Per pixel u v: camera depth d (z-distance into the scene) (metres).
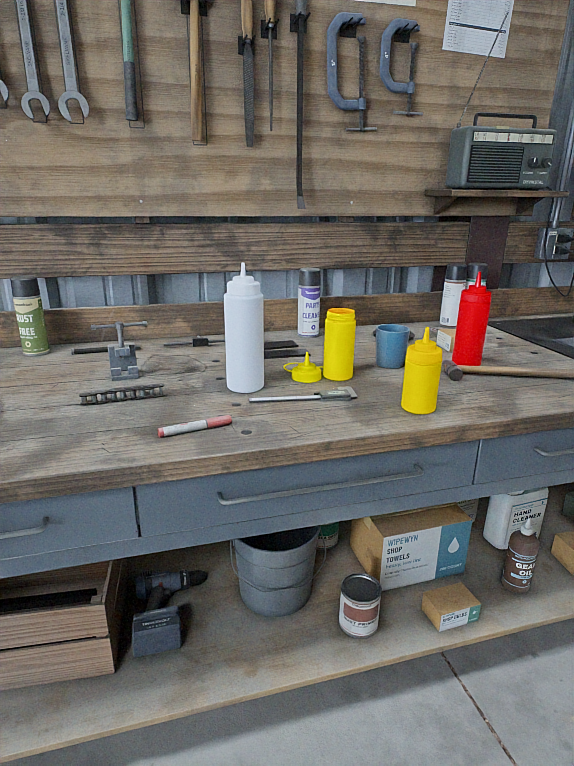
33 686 1.209
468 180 1.476
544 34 1.512
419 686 1.439
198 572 1.507
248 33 1.278
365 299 1.630
